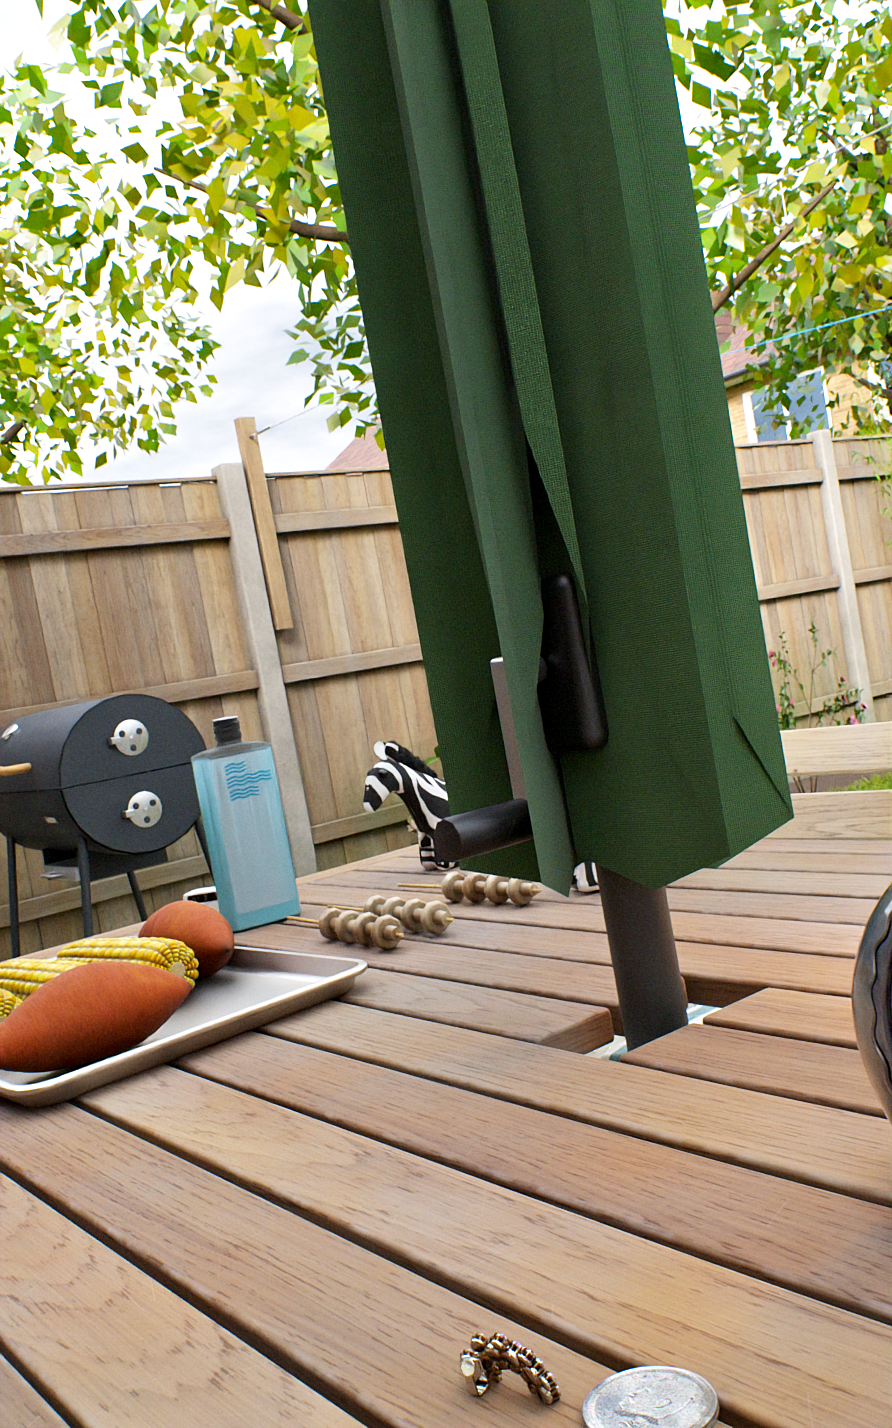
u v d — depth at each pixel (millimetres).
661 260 699
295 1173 587
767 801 718
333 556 5152
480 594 735
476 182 667
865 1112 551
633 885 714
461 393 648
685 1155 533
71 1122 724
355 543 5213
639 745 674
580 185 640
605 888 723
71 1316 484
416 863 1442
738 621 711
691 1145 545
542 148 658
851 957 785
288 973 981
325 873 1489
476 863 743
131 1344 454
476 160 664
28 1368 454
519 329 663
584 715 684
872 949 451
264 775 1228
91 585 4543
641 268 698
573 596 681
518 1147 573
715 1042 666
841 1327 386
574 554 666
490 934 1013
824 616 7015
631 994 722
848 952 789
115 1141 678
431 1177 555
